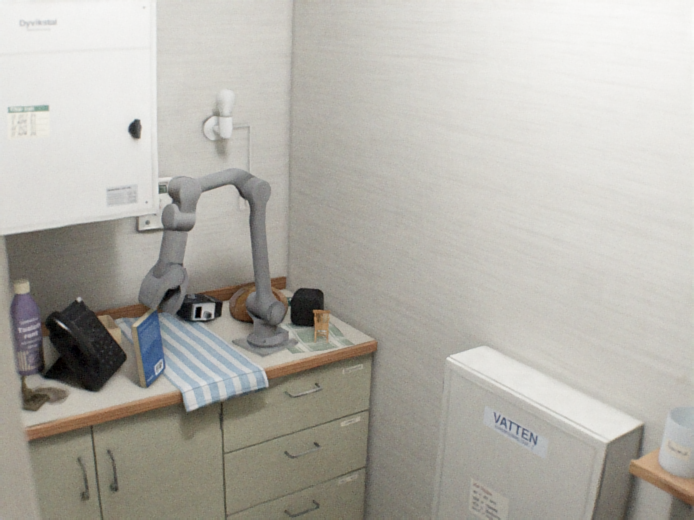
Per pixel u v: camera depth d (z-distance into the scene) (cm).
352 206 239.7
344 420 240.8
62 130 178.4
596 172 165.0
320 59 241.6
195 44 233.6
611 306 167.1
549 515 171.8
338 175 243.2
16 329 198.3
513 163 184.2
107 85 182.0
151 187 196.2
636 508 168.1
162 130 235.1
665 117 148.8
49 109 175.1
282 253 274.0
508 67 180.5
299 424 230.3
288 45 252.9
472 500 193.0
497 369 187.8
